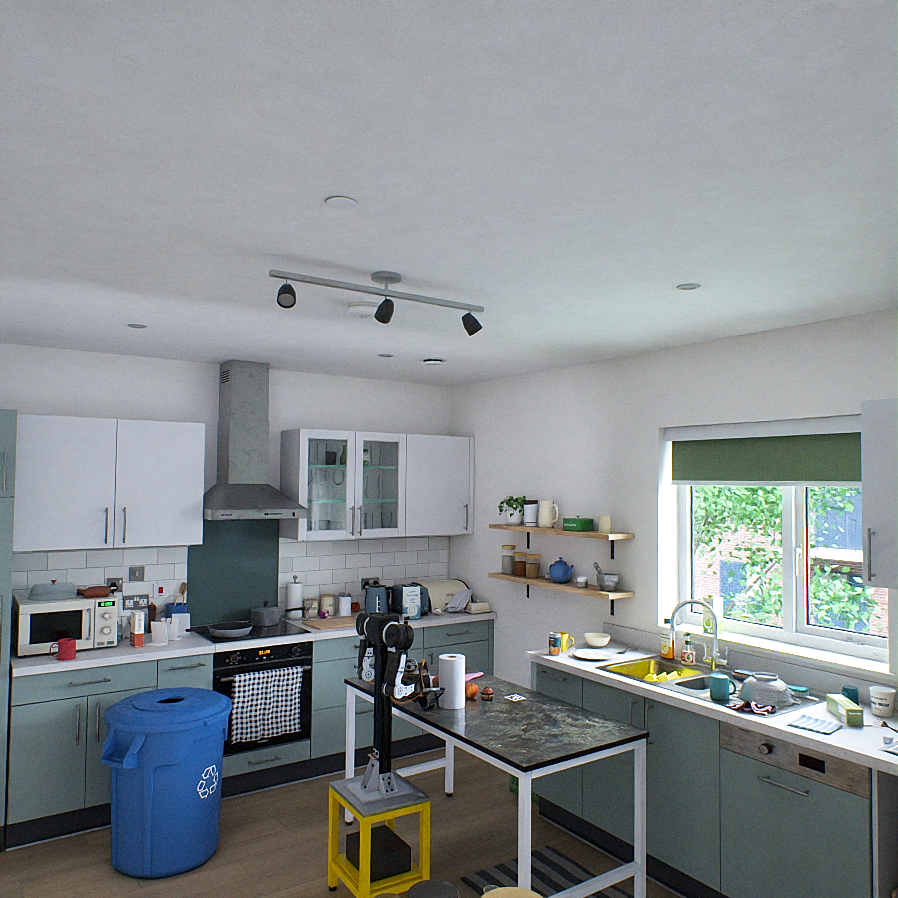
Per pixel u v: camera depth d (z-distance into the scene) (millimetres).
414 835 3832
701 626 4032
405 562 5538
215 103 1470
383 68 1339
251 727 4201
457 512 5425
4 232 2259
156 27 1224
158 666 3989
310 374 5156
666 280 2718
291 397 5073
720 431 3826
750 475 3718
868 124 1529
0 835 3618
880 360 3142
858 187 1852
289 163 1746
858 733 2766
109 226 2195
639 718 3427
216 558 4750
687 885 3260
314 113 1506
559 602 4728
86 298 3079
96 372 4386
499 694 3716
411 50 1283
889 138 1590
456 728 3198
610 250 2374
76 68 1350
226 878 3401
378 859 3123
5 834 3799
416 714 3392
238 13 1185
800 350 3438
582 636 4550
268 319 3448
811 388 3389
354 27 1219
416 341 3954
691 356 3942
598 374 4502
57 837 3755
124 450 4153
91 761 3794
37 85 1409
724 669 3695
